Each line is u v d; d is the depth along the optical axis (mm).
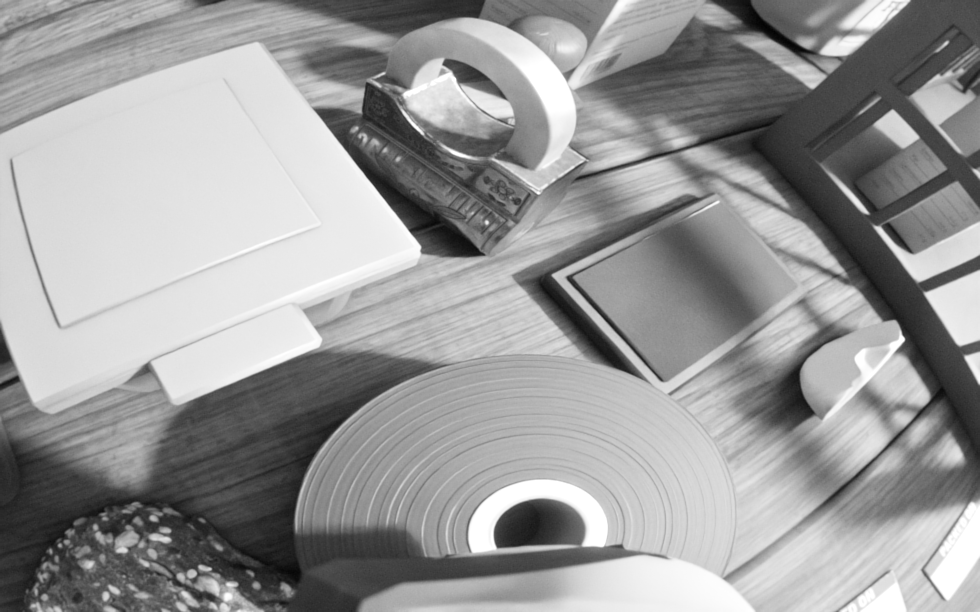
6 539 137
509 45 147
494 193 189
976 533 219
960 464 238
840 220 270
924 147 239
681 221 241
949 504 226
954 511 225
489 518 148
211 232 137
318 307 205
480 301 219
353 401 194
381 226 150
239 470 174
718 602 70
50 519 147
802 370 229
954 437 244
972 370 233
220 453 175
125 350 121
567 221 243
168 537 141
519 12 245
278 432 183
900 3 293
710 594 73
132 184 137
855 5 292
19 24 210
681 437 171
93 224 130
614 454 164
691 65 313
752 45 344
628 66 294
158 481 165
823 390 208
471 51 151
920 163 247
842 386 204
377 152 206
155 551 135
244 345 130
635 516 157
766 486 211
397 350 205
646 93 291
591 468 161
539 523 188
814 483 216
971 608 199
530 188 176
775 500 209
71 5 222
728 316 226
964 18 148
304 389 191
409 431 155
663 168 268
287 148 154
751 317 228
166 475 167
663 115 286
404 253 148
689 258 234
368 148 207
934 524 219
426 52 162
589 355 219
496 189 187
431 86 188
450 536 144
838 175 293
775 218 272
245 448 178
